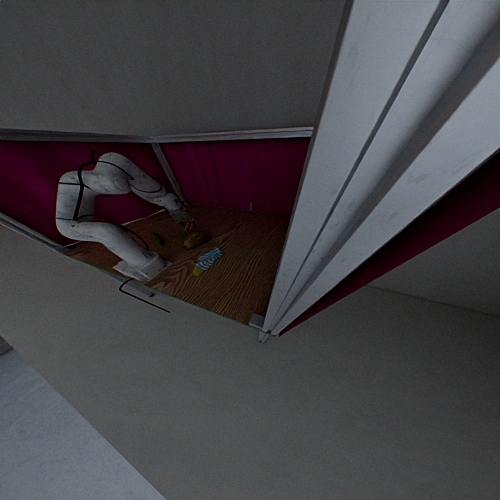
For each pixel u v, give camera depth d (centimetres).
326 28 44.3
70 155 66.0
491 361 87.2
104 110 90.7
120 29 60.1
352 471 58.5
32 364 89.7
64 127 113.6
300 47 48.5
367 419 69.5
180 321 110.6
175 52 59.7
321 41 46.3
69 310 119.8
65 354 93.9
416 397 75.3
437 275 100.3
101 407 74.2
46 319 113.7
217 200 115.6
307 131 60.6
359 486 55.9
